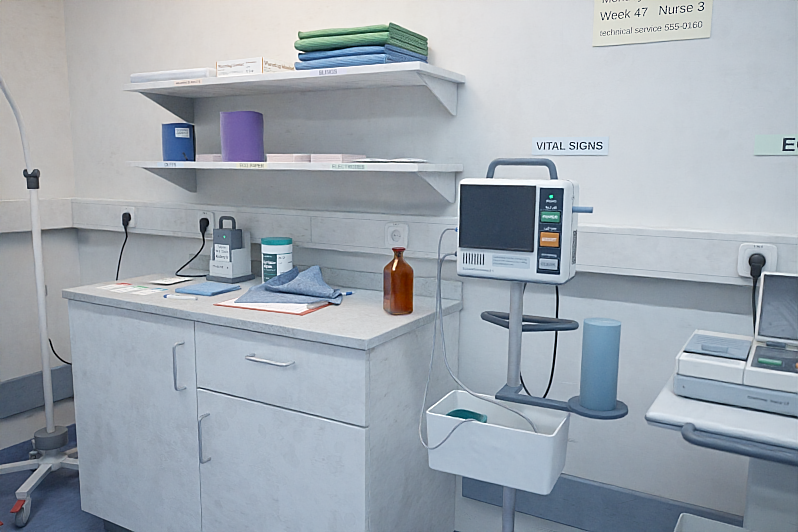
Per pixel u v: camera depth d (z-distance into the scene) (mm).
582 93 1841
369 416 1675
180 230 2613
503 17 1925
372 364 1663
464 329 2114
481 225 1511
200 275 2473
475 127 2010
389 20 2110
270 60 2047
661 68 1733
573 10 1825
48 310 2945
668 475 1854
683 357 1324
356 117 2216
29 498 2417
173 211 2620
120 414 2146
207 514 1996
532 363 2014
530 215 1457
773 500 1445
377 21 2132
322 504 1763
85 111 2905
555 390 1988
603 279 1876
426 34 2053
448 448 1500
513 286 1572
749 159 1659
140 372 2070
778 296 1419
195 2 2508
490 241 1506
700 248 1683
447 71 1895
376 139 2189
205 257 2625
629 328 1857
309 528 1797
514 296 1573
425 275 2160
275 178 2421
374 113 2180
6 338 2792
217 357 1891
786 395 1230
